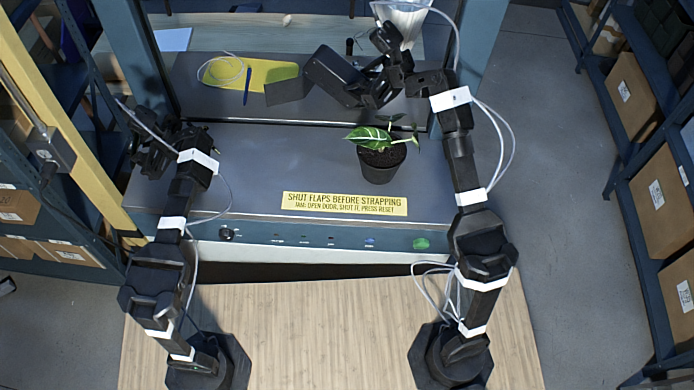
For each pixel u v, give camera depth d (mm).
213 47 1771
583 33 2521
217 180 1085
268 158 1125
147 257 693
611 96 2218
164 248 704
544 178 2091
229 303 1097
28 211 1271
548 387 1560
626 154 2015
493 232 755
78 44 1136
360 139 956
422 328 1067
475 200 741
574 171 2120
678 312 1501
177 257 697
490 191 2042
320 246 1166
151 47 967
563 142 2220
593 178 2101
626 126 2086
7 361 1524
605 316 1713
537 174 2103
